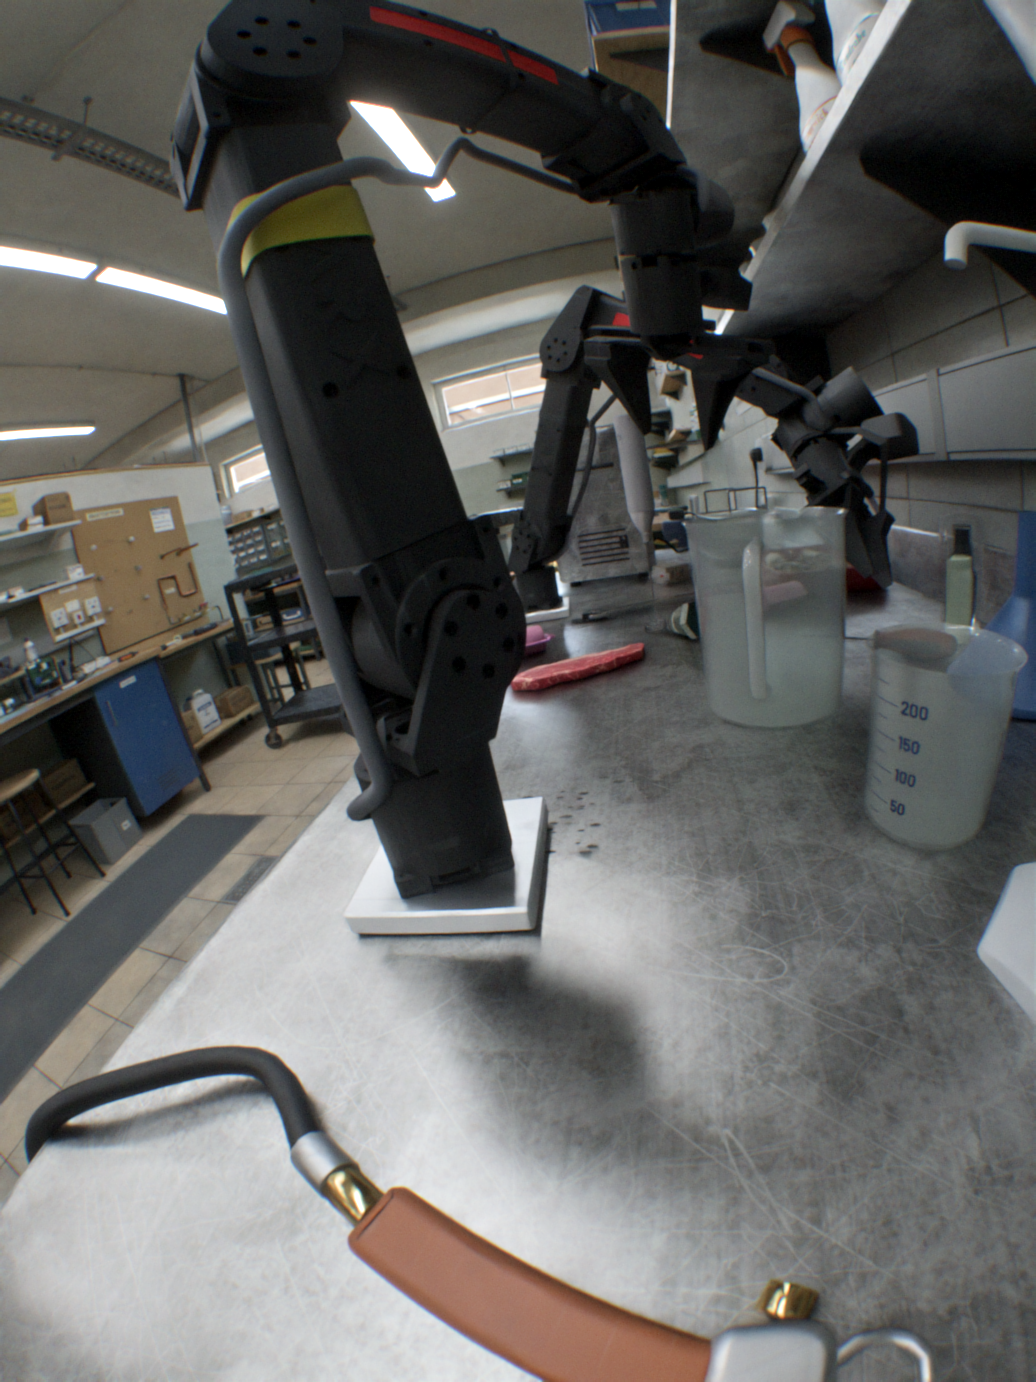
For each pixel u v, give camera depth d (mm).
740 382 328
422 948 205
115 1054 150
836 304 512
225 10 55
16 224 808
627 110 193
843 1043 125
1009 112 88
